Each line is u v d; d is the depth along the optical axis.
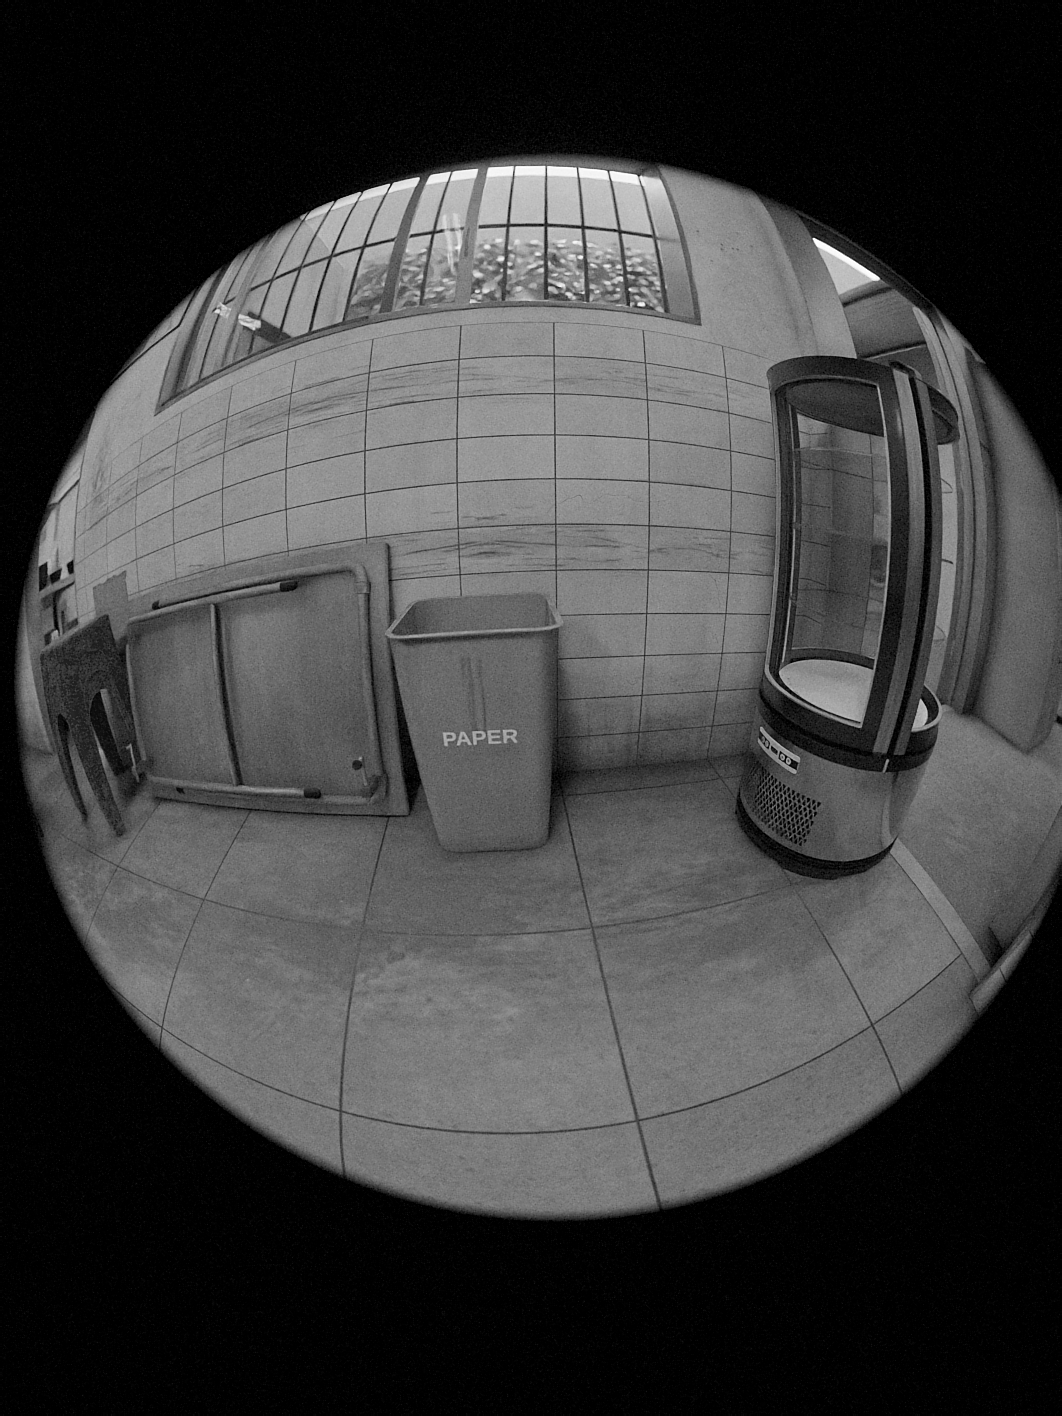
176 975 0.400
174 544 0.780
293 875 0.753
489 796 0.814
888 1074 0.242
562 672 1.049
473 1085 0.394
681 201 0.495
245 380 0.647
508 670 0.712
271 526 0.827
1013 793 0.768
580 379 0.789
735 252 0.604
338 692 0.905
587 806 1.021
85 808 0.703
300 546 0.859
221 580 0.823
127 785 0.896
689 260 0.631
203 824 0.837
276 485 0.790
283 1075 0.316
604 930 0.688
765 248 0.578
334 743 0.921
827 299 0.593
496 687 0.722
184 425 0.645
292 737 0.908
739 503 0.930
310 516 0.836
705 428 0.853
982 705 1.263
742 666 1.095
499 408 0.801
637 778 1.120
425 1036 0.470
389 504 0.856
